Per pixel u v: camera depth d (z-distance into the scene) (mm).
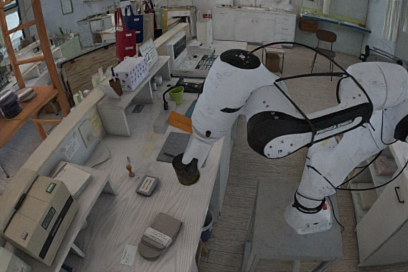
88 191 718
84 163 997
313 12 4469
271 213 954
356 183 1838
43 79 2600
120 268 632
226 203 1900
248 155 2318
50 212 524
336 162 617
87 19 5162
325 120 366
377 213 1238
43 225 490
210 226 1508
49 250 501
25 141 2633
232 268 1464
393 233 992
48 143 818
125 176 935
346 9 4146
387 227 1067
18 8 5316
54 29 6041
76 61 2589
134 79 1116
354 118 369
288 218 904
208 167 963
